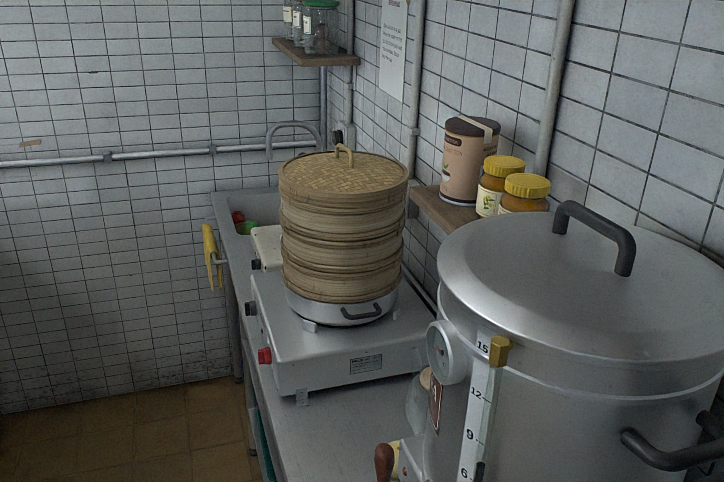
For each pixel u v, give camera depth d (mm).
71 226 2122
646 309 507
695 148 656
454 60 1168
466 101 1142
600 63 782
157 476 2106
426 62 1292
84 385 2411
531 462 542
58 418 2345
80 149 2020
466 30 1110
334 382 1226
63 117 1961
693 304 519
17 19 1803
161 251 2267
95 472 2113
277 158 2250
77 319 2280
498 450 558
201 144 2139
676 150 681
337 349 1199
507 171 870
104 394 2458
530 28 920
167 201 2191
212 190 2226
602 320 495
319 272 1188
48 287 2191
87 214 2121
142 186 2139
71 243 2148
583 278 539
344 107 1917
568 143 865
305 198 1131
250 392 2075
